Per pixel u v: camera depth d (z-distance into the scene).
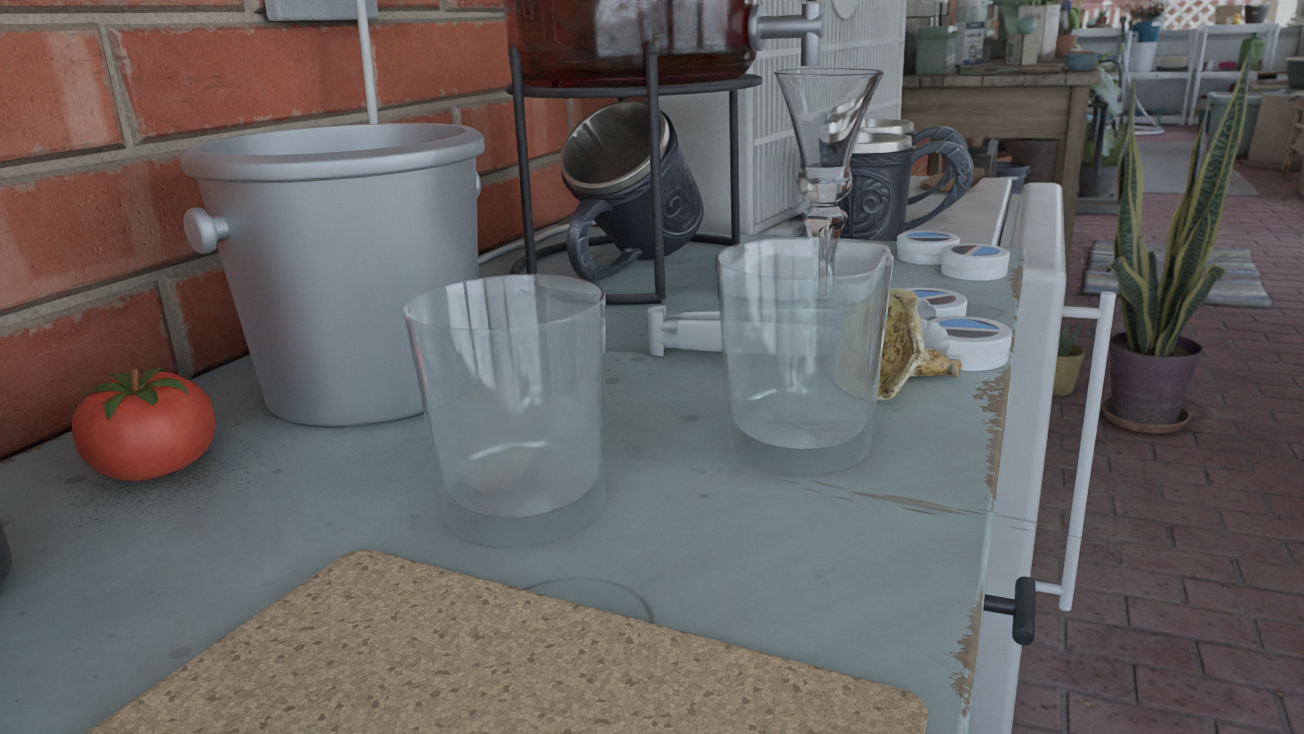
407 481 0.419
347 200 0.430
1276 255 4.108
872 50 1.139
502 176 0.873
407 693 0.276
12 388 0.462
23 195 0.458
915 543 0.356
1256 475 2.202
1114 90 5.640
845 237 0.879
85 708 0.283
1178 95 8.960
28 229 0.462
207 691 0.280
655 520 0.379
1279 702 1.491
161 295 0.541
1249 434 2.413
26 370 0.468
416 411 0.487
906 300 0.493
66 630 0.321
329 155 0.419
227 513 0.396
